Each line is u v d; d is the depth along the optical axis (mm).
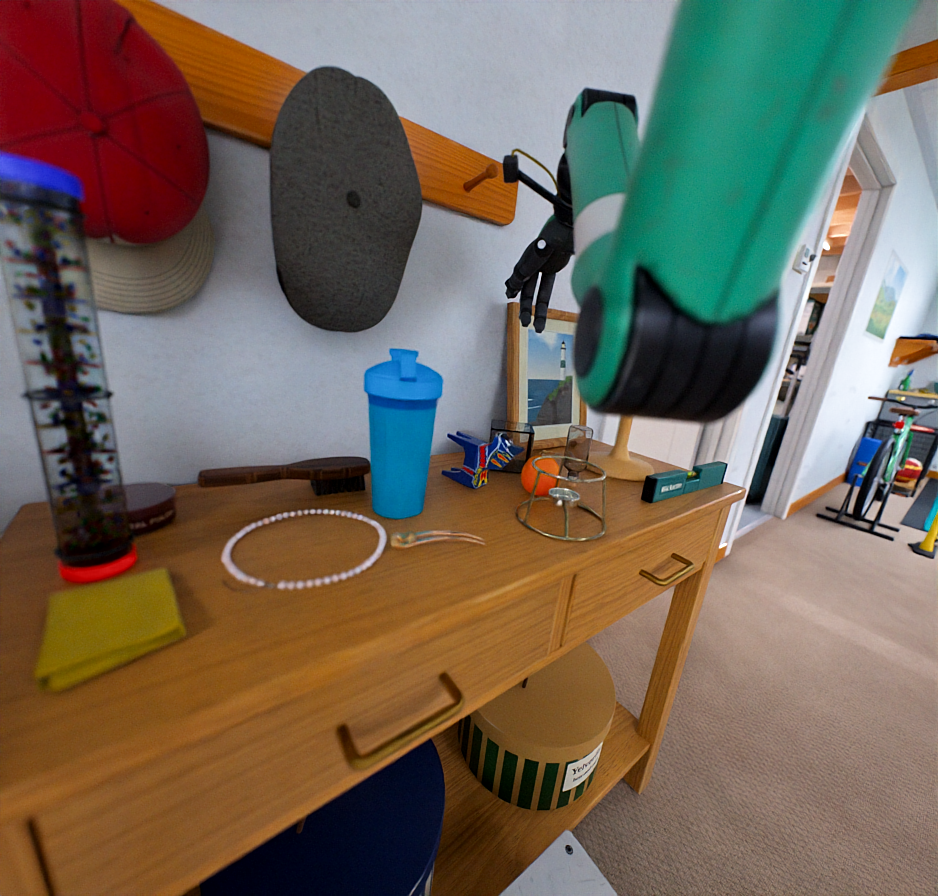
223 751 257
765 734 1111
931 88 1807
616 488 668
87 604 287
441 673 369
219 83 432
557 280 841
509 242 741
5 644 258
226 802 269
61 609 279
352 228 467
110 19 316
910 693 1311
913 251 2948
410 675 345
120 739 209
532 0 640
